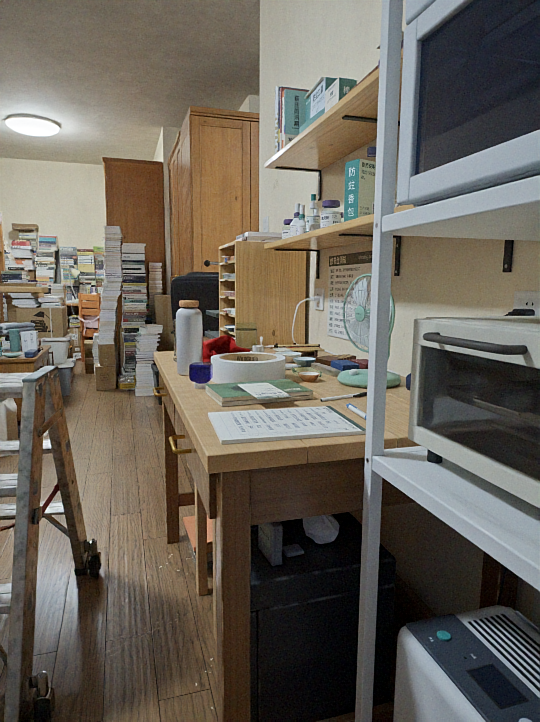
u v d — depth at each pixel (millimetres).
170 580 1683
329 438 814
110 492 2395
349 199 1243
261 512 808
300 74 2068
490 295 1058
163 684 1244
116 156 6372
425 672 673
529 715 580
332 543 1062
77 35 3288
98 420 3668
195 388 1204
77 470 2676
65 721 1137
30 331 3725
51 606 1543
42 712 1090
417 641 710
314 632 975
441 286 1218
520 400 716
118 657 1334
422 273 1292
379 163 707
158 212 5268
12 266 5489
